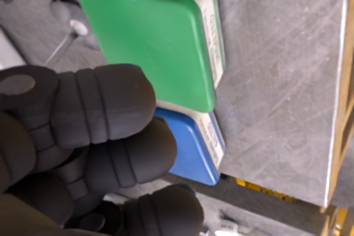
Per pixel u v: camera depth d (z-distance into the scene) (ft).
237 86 1.590
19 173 0.366
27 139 0.362
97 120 0.385
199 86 1.347
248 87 1.566
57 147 0.395
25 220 0.180
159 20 1.176
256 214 2.321
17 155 0.357
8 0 1.571
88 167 0.448
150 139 0.457
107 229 0.479
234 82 1.578
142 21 1.211
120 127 0.396
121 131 0.400
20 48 2.090
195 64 1.265
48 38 1.899
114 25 1.282
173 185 0.523
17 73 0.393
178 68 1.318
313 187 1.951
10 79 0.383
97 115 0.383
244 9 1.274
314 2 1.149
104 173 0.451
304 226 2.244
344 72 1.362
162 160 0.462
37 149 0.383
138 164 0.455
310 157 1.762
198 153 1.729
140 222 0.485
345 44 1.236
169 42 1.235
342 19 1.155
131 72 0.399
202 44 1.202
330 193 1.996
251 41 1.370
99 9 1.251
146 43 1.286
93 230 0.480
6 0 1.567
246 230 2.563
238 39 1.388
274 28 1.284
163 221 0.483
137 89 0.394
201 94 1.379
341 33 1.194
